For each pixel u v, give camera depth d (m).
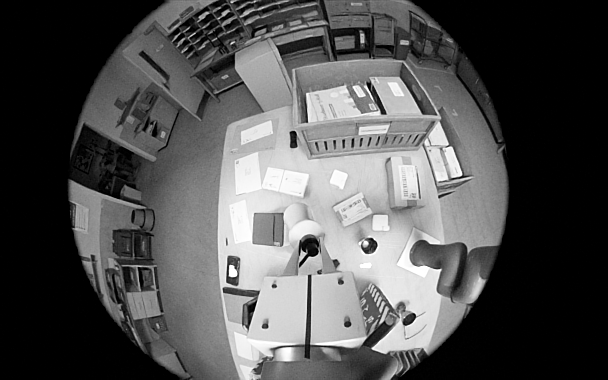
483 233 0.760
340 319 0.098
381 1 0.919
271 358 0.408
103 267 1.102
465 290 0.148
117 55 0.928
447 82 1.325
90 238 1.007
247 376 0.494
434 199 0.556
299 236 0.275
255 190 0.850
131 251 1.636
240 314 0.647
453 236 0.961
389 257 0.565
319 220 0.710
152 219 2.218
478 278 0.124
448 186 0.734
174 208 2.129
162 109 2.508
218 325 1.395
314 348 0.078
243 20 1.344
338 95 0.670
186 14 0.940
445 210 1.070
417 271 0.489
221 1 1.034
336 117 0.639
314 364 0.060
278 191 0.777
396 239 0.577
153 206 2.378
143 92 2.199
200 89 2.407
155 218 2.265
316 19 1.360
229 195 0.895
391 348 0.382
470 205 0.941
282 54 2.219
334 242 0.661
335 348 0.080
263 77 1.424
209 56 1.852
